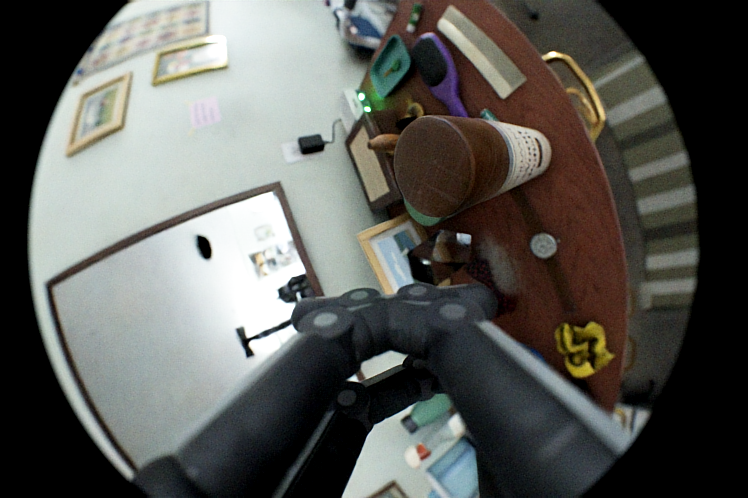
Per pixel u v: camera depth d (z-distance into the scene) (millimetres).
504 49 145
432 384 63
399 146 113
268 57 501
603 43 225
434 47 202
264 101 472
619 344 120
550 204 183
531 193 202
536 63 126
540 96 142
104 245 250
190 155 372
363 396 57
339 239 492
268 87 484
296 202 465
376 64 319
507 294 283
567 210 166
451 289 61
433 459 468
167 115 349
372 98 398
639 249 373
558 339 193
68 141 179
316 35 607
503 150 92
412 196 121
